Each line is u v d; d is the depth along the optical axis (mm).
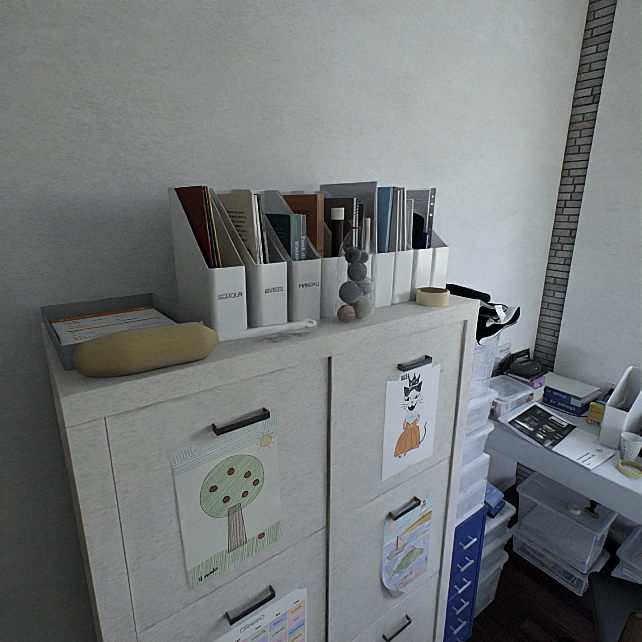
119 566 689
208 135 1097
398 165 1530
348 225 995
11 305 923
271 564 912
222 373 725
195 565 789
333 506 983
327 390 899
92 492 636
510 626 1848
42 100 879
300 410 865
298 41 1191
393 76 1425
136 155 1006
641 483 1639
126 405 637
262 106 1169
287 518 911
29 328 952
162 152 1039
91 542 652
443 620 1475
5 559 1029
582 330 2284
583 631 1831
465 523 1522
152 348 646
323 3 1212
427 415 1148
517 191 2045
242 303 837
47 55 868
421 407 1122
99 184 973
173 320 932
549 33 1913
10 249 900
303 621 1020
